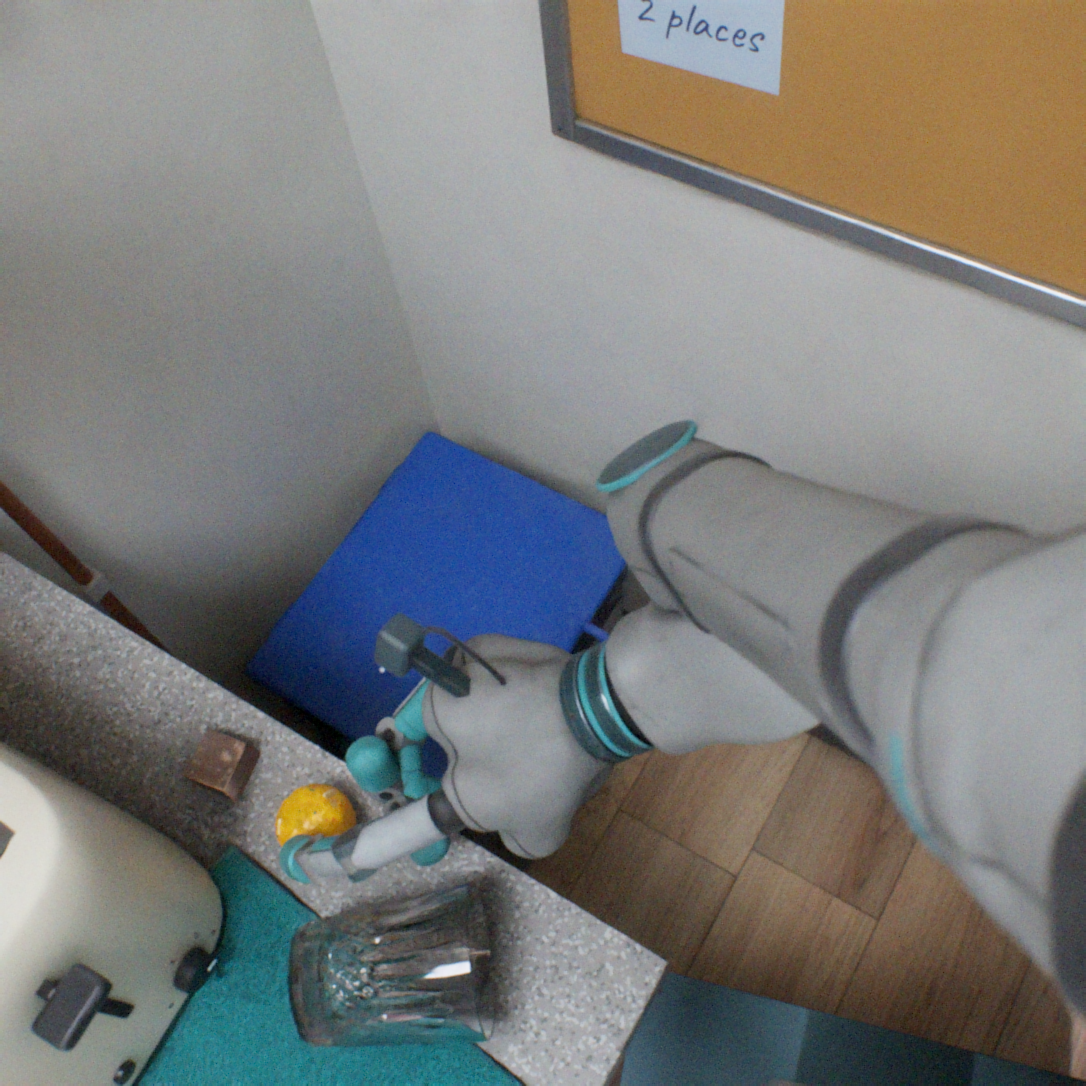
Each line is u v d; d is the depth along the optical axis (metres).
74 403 0.898
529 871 1.570
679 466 0.446
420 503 1.237
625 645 0.526
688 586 0.401
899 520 0.286
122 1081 0.596
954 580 0.231
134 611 1.084
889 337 0.875
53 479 0.914
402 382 1.343
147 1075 0.630
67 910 0.508
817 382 0.969
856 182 0.753
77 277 0.844
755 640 0.340
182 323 0.966
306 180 1.026
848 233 0.786
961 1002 1.442
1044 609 0.201
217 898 0.656
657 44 0.750
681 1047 1.171
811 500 0.338
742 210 0.851
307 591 1.196
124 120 0.819
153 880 0.572
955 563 0.241
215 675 1.265
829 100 0.712
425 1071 0.620
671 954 1.501
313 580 1.203
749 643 0.356
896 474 1.014
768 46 0.703
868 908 1.507
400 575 1.195
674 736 0.528
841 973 1.471
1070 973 0.193
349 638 1.165
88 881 0.517
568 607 1.160
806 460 1.075
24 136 0.753
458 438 1.476
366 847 0.566
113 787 0.718
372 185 1.102
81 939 0.521
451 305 1.206
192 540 1.115
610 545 1.191
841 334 0.903
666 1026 1.182
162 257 0.912
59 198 0.799
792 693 0.340
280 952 0.657
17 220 0.777
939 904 1.501
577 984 0.637
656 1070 1.163
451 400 1.395
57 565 0.962
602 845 1.578
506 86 0.883
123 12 0.778
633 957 0.641
